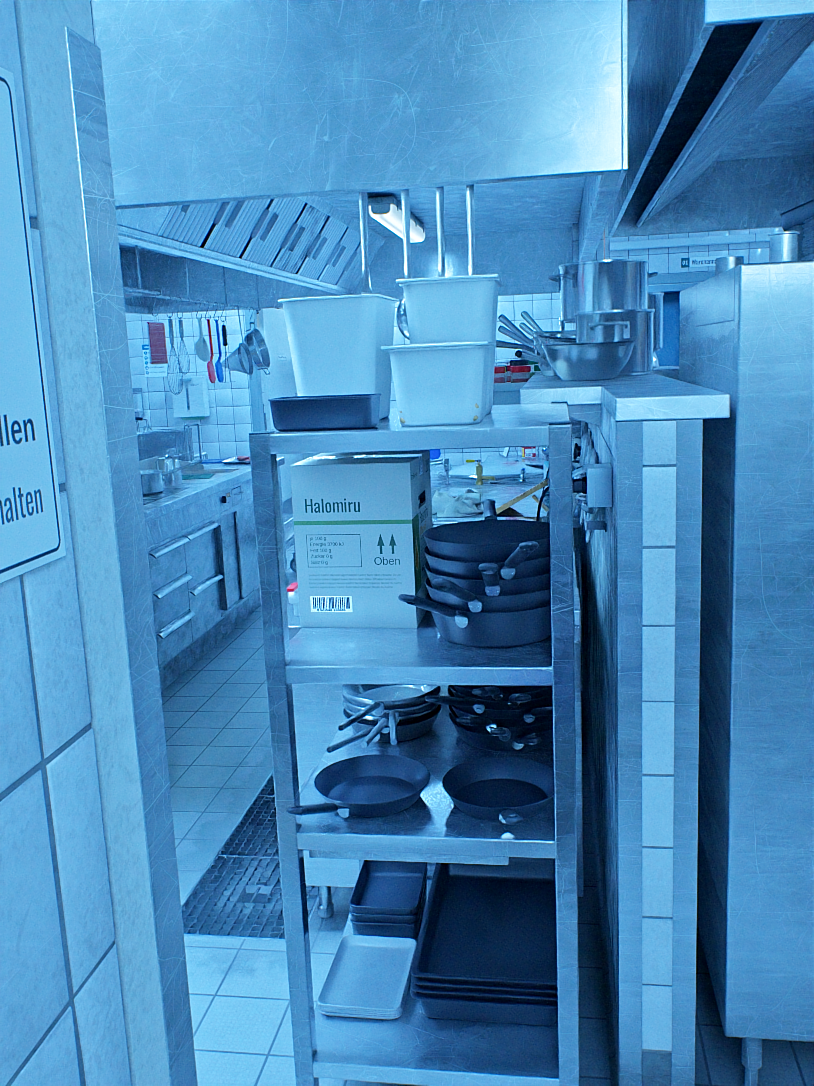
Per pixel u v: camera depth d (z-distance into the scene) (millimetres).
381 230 6441
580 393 2373
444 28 2143
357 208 5440
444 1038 2036
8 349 529
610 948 2425
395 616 2045
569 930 1840
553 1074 1921
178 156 2282
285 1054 2297
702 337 2247
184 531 5032
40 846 559
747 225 4849
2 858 521
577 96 2128
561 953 1852
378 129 2203
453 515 4203
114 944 652
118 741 657
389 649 1903
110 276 652
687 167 3509
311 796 2045
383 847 1868
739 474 1850
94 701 626
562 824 1802
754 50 1998
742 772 1958
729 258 2475
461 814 1936
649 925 1986
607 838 2511
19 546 537
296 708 2633
